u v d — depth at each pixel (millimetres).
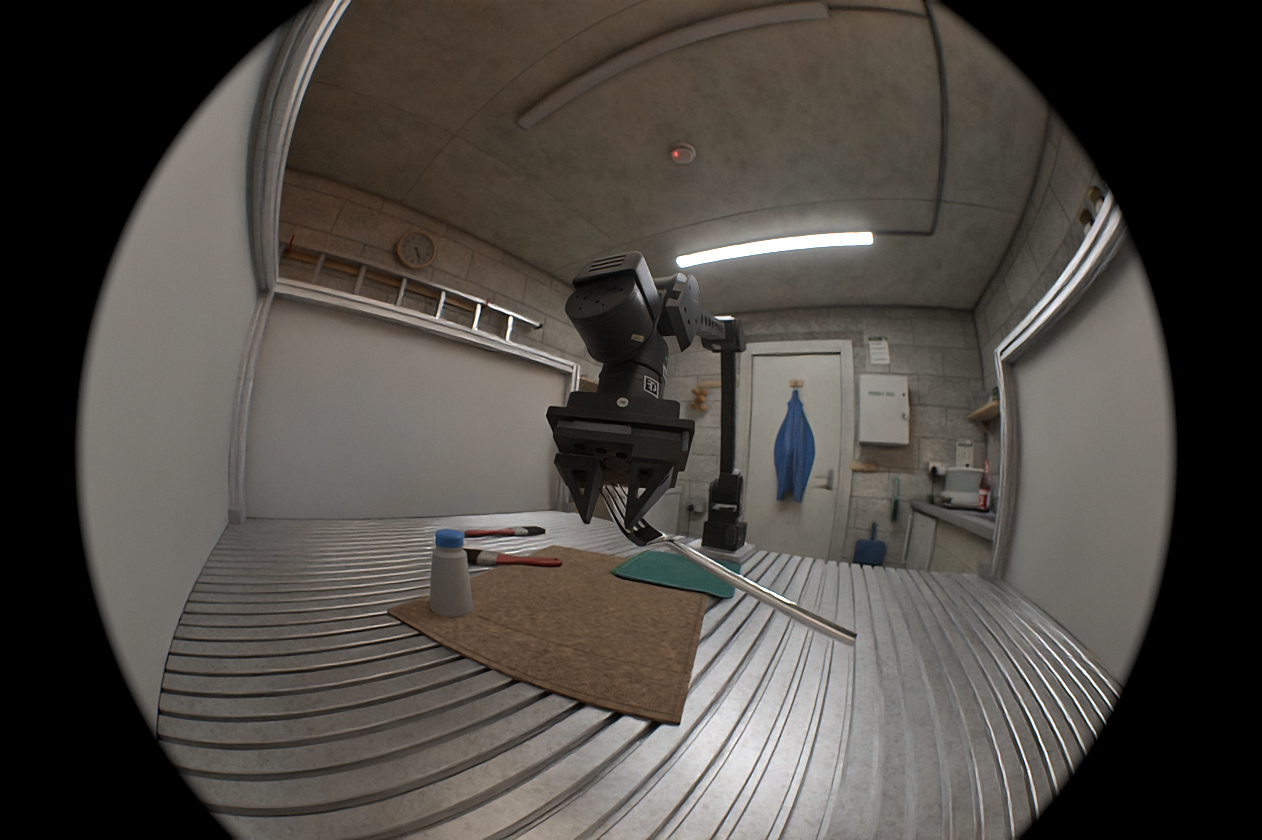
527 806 125
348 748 116
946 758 99
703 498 2709
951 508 1133
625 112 835
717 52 495
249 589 229
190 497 178
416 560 539
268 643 169
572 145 1025
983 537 694
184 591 115
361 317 677
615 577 606
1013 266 726
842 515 2047
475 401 1016
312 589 314
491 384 1060
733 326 630
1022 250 585
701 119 833
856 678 263
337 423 661
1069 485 214
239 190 108
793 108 663
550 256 1988
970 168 476
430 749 153
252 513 458
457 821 97
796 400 2307
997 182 424
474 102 708
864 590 537
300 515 576
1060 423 249
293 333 524
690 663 326
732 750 190
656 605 489
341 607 305
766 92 626
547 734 203
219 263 150
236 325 306
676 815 134
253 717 79
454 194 1276
